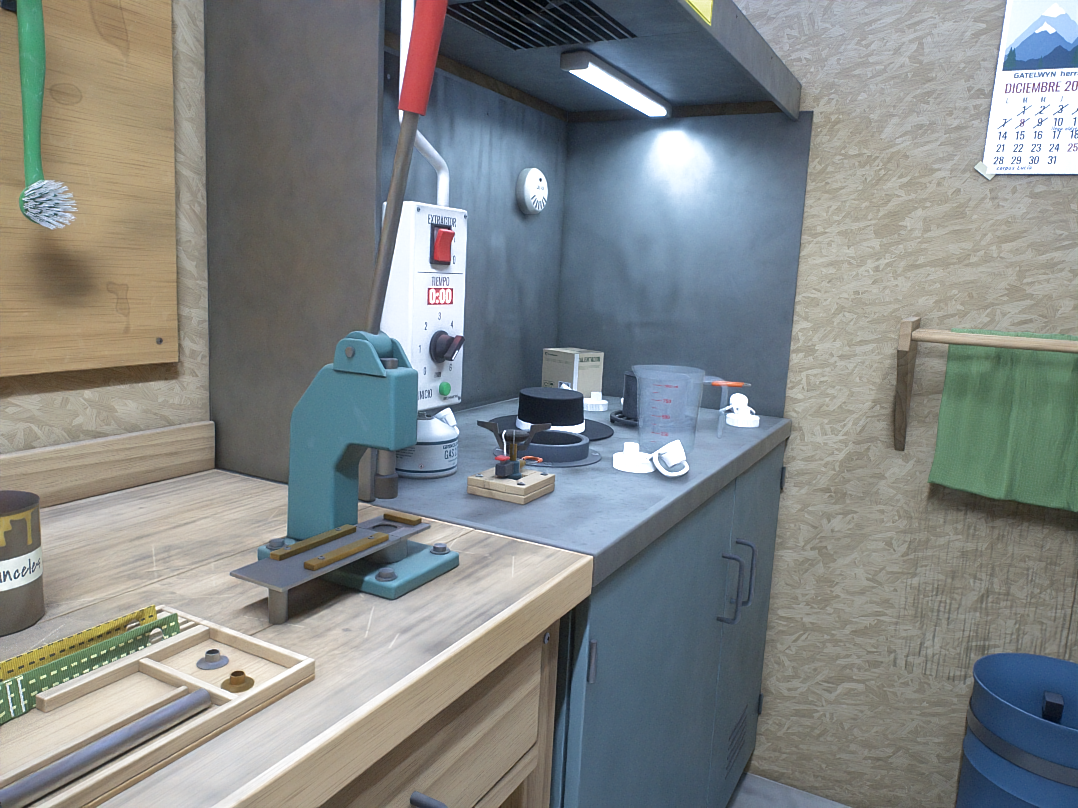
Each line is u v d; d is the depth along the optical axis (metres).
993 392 1.562
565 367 1.902
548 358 1.945
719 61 1.475
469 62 1.569
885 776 1.822
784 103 1.619
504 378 1.878
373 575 0.744
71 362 0.948
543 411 1.491
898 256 1.689
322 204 1.007
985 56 1.575
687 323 1.919
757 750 1.962
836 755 1.870
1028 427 1.530
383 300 0.762
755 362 1.852
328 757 0.515
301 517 0.817
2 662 0.531
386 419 0.748
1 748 0.478
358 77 0.958
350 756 0.535
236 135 1.065
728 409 1.895
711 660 1.444
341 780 0.529
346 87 0.968
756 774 1.970
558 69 1.590
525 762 0.812
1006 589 1.662
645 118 1.919
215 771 0.475
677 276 1.918
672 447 1.224
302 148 1.013
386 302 0.988
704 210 1.869
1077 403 1.499
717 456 1.398
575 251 2.039
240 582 0.754
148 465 1.055
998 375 1.553
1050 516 1.609
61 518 0.909
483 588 0.767
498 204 1.766
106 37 0.939
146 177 1.005
